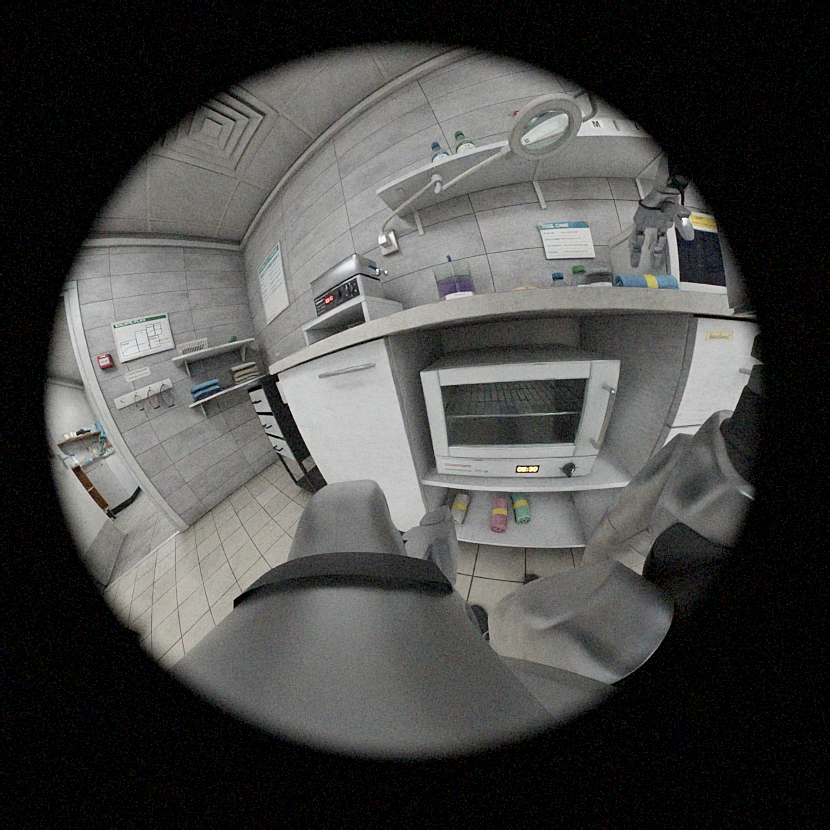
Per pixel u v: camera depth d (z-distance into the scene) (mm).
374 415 409
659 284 107
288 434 782
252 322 1318
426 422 506
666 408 134
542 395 523
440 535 63
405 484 471
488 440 443
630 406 240
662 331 125
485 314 214
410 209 487
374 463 487
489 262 510
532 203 324
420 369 480
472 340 662
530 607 56
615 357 284
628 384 244
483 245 486
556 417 437
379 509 55
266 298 1078
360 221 601
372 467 500
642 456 188
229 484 1060
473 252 515
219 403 1069
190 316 761
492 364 301
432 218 500
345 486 74
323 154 423
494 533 507
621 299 113
